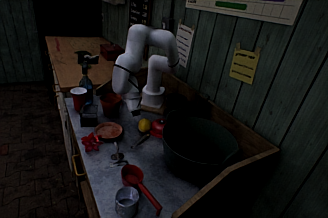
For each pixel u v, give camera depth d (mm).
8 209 1437
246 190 762
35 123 2303
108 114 1046
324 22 577
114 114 1057
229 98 915
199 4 988
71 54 1749
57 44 1956
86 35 2441
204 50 1009
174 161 732
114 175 739
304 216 702
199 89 1088
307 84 635
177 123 908
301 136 672
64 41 2085
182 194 705
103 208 624
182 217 598
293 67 663
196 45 1054
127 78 848
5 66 2880
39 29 2187
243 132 846
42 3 2092
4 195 1521
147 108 1157
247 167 656
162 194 695
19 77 3028
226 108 939
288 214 750
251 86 808
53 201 1526
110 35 2248
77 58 1679
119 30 1986
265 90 758
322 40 586
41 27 2195
